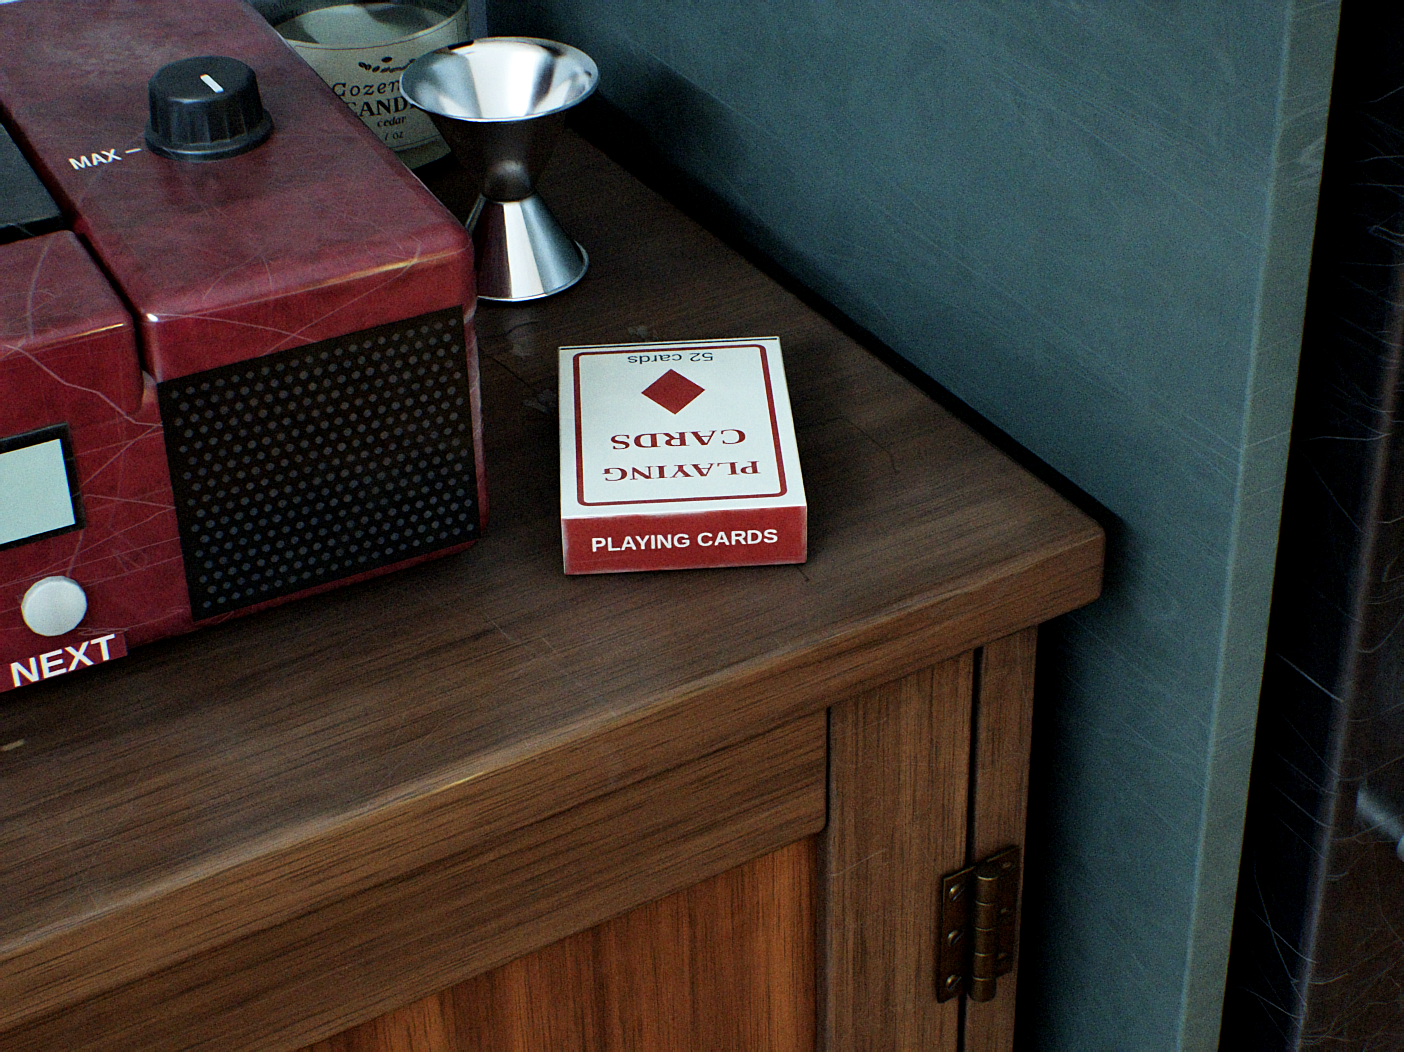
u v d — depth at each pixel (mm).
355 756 652
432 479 687
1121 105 697
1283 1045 832
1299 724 774
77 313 624
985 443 766
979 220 773
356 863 640
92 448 637
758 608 700
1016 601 723
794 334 822
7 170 682
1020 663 758
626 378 762
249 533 669
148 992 643
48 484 634
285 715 666
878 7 785
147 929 616
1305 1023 822
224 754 654
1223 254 678
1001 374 787
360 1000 683
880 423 777
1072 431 764
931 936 796
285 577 681
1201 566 728
